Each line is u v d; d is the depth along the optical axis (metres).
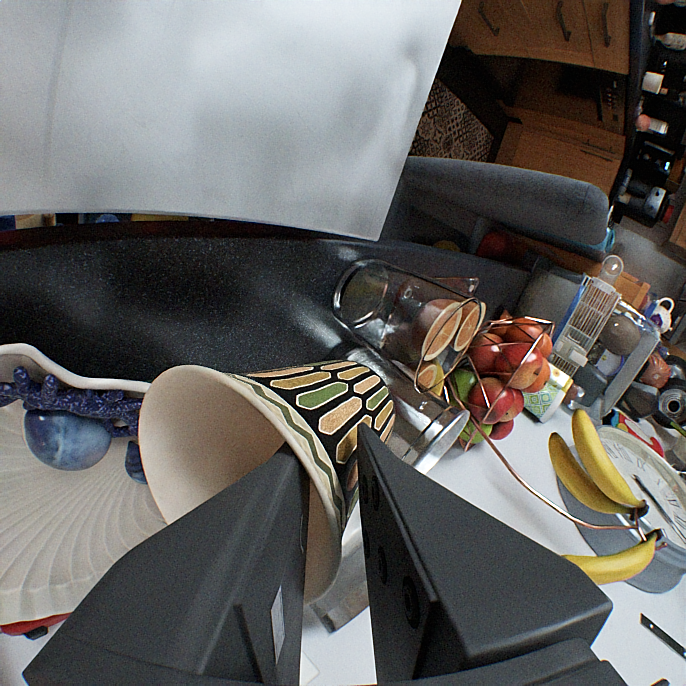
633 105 0.716
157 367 0.166
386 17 0.088
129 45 0.050
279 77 0.085
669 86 0.644
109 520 0.179
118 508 0.180
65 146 0.056
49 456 0.109
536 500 0.500
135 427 0.145
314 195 0.128
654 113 1.041
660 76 0.539
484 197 0.467
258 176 0.106
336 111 0.108
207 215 0.102
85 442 0.122
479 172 0.441
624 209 1.467
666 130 0.857
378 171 0.143
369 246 0.235
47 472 0.127
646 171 1.271
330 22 0.079
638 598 0.318
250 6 0.061
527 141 1.604
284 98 0.092
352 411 0.114
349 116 0.113
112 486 0.168
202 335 0.178
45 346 0.111
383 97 0.116
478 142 1.612
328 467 0.078
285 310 0.214
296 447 0.068
